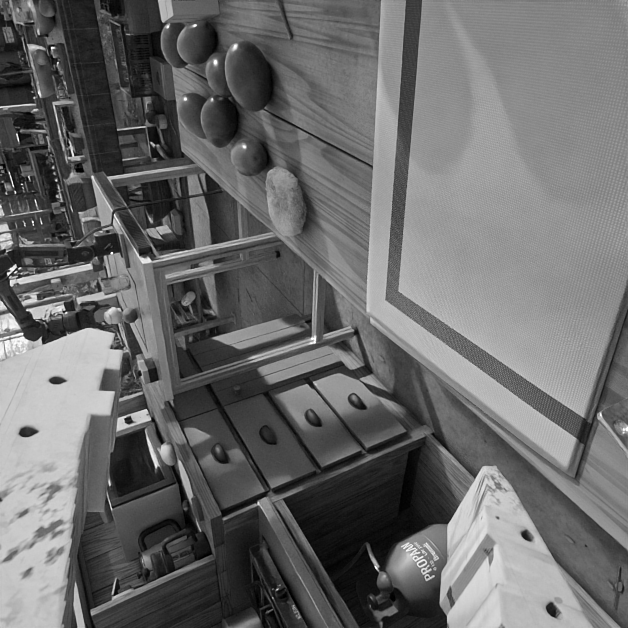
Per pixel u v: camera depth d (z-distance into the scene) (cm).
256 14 59.5
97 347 7.8
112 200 205.4
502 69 32.3
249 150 63.8
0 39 902.8
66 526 5.1
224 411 215.5
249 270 349.6
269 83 59.6
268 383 226.8
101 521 238.0
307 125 55.8
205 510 173.5
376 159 45.8
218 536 176.3
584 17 27.2
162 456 202.6
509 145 33.3
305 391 223.1
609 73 26.8
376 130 44.7
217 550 179.9
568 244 31.3
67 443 6.1
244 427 205.7
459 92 35.7
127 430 227.1
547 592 6.1
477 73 34.0
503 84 32.5
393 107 42.1
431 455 207.4
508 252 35.5
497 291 37.3
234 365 219.0
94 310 201.3
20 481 5.5
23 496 5.3
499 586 6.0
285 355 227.9
